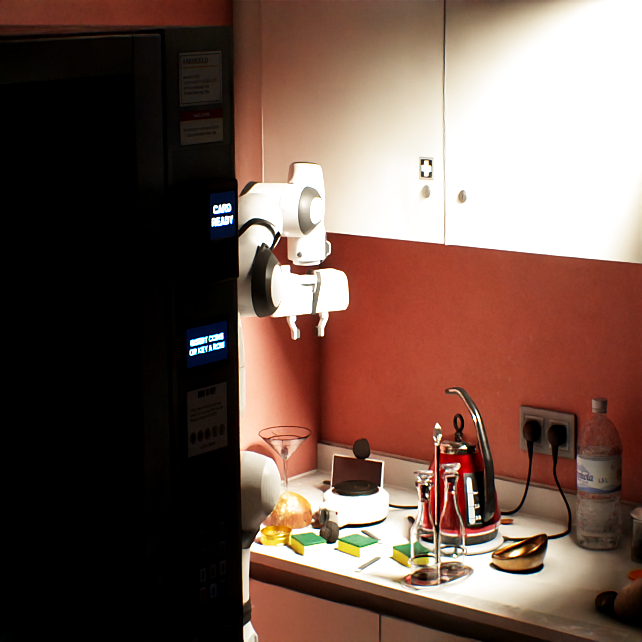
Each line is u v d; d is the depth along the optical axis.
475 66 3.935
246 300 3.612
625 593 3.594
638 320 4.104
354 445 4.462
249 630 3.648
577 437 4.243
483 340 4.395
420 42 4.027
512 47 3.867
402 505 4.439
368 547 4.055
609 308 4.151
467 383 4.439
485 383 4.403
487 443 4.033
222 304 3.122
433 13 3.996
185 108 3.021
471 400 4.065
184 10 4.275
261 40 4.339
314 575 3.991
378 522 4.304
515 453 4.364
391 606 3.946
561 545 4.105
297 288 4.096
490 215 3.947
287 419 4.663
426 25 4.012
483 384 4.408
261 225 3.694
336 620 3.987
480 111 3.938
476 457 4.076
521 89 3.862
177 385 3.048
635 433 4.138
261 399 4.579
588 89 3.753
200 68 3.041
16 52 2.731
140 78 2.936
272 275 3.611
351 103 4.175
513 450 4.367
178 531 3.073
